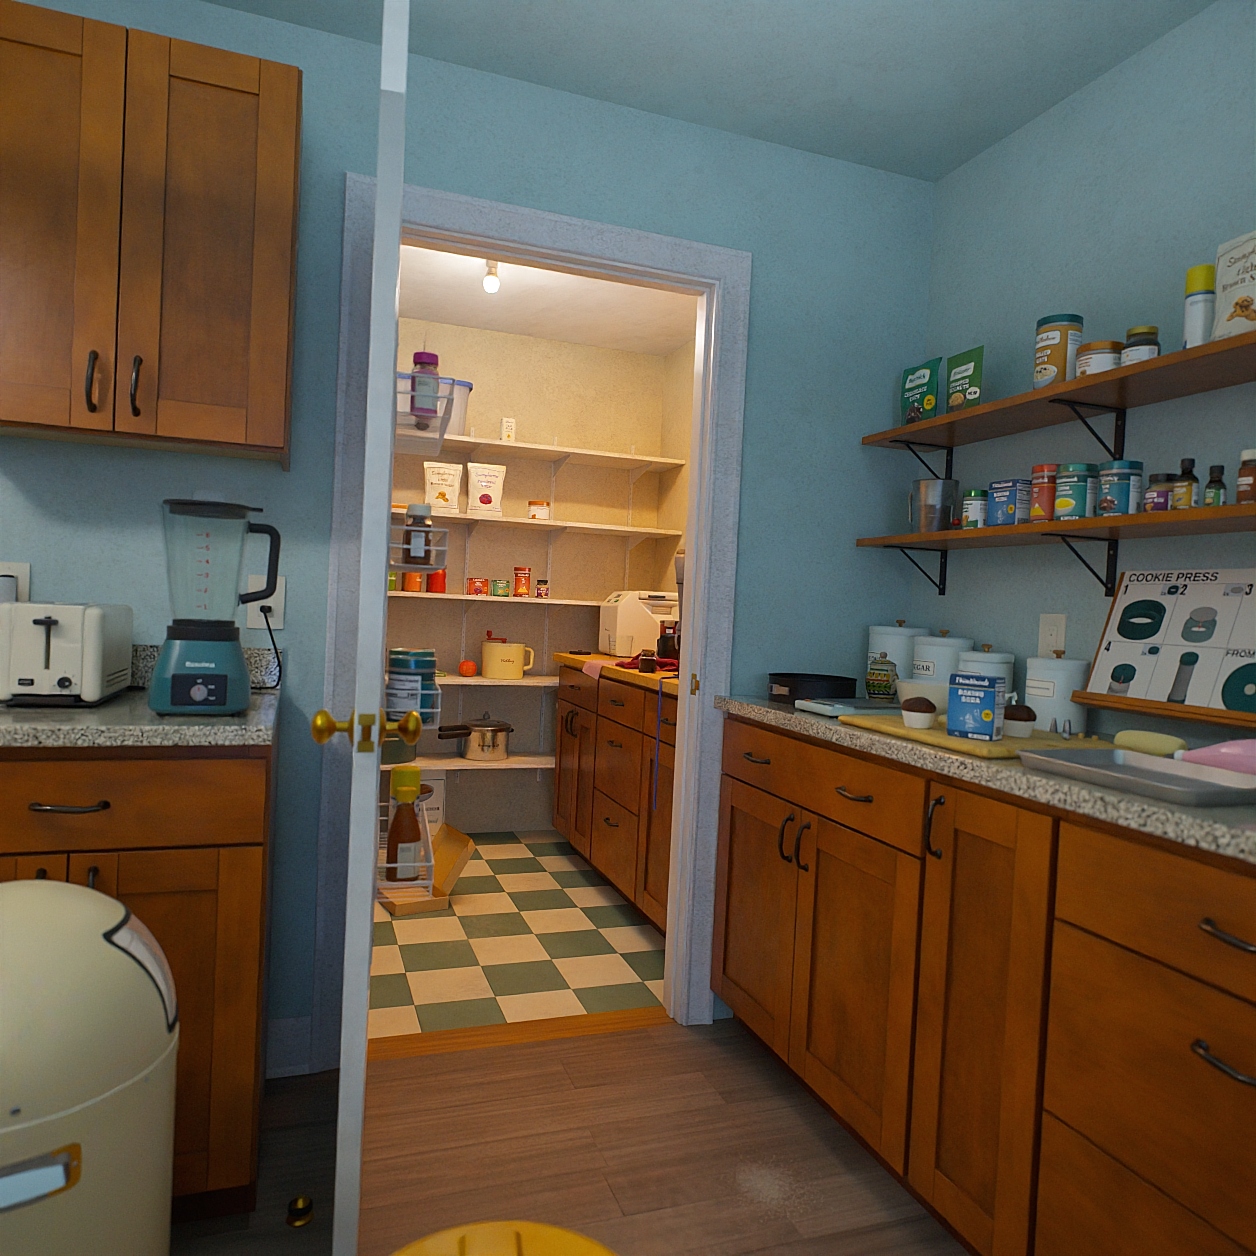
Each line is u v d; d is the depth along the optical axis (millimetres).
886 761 1808
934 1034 1611
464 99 2206
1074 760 1542
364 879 1349
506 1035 2385
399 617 4267
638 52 2113
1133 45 2001
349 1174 1359
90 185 1663
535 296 3841
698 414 2502
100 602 1983
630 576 4651
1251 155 1768
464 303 3977
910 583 2702
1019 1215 1411
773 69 2154
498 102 2234
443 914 3270
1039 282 2273
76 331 1664
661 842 2963
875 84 2195
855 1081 1842
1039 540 2131
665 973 2601
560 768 4127
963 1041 1553
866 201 2599
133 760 1483
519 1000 2597
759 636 2537
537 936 3100
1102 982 1283
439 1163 1833
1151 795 1266
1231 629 1700
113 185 1675
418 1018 2457
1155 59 1980
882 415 2645
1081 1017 1315
